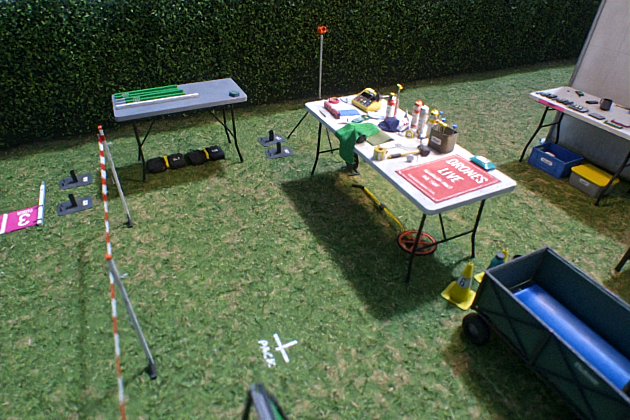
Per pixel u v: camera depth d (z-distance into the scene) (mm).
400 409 2122
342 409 2119
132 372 2271
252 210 3550
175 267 2963
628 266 3028
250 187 3849
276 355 2379
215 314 2619
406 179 2615
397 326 2560
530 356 2078
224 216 3474
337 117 3386
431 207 2374
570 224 3428
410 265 2809
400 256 3093
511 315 2134
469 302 2712
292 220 3441
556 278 2376
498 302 2202
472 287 2839
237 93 3775
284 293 2775
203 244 3175
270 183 3911
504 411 2116
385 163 2791
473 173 2690
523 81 6555
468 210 3593
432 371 2305
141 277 2875
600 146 4191
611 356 2072
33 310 2615
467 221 3461
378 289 2815
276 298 2737
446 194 2479
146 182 3901
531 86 6361
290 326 2551
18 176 3942
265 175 4030
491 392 2203
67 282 2823
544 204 3686
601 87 4037
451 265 3018
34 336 2452
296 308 2670
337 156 4369
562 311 2314
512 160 4338
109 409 2095
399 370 2309
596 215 3558
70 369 2277
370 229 3356
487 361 2360
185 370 2289
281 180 3958
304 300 2724
